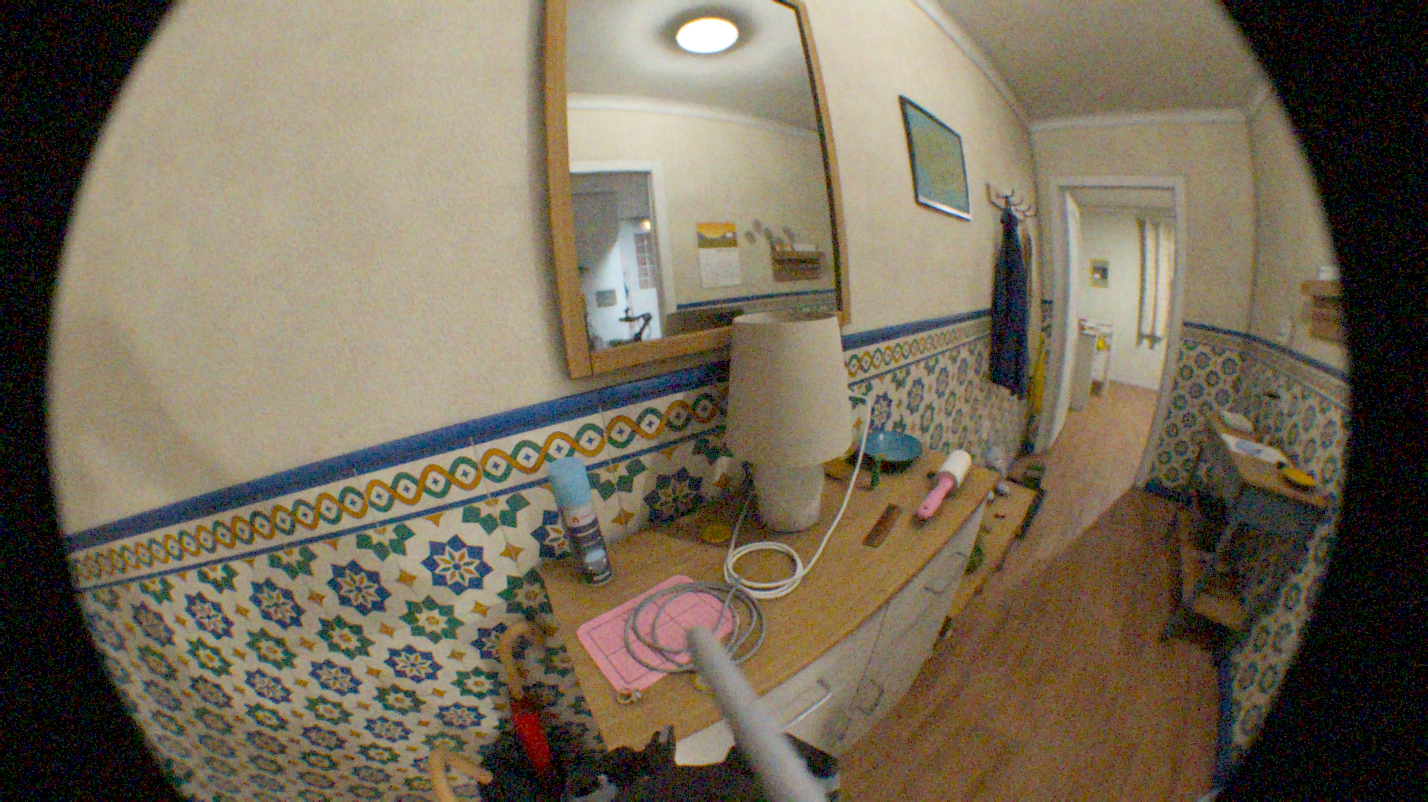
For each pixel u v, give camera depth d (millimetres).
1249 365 585
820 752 128
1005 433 1797
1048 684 702
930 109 858
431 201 371
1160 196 1725
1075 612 911
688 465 659
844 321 750
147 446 155
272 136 208
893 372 929
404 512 428
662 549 574
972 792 495
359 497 387
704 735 311
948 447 1259
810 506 568
